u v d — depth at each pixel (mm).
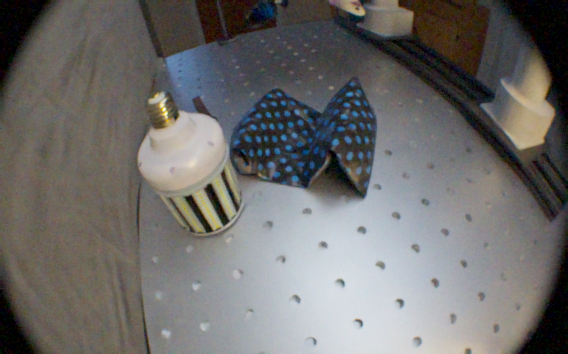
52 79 190
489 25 1201
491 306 215
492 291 227
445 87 451
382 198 338
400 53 552
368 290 265
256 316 263
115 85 384
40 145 163
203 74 630
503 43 1194
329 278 281
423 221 307
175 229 344
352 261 290
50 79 186
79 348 138
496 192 312
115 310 217
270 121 403
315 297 269
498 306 212
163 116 225
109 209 282
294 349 235
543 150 304
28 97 145
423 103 462
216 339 248
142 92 540
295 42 700
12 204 116
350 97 350
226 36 757
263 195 364
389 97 480
